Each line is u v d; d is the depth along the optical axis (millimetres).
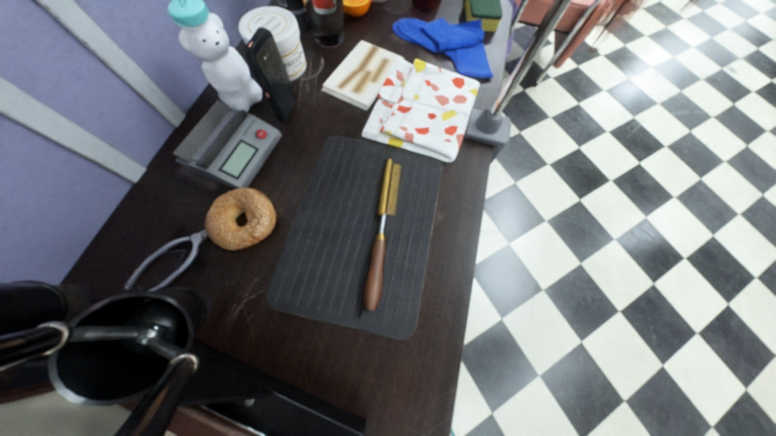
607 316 1056
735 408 954
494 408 918
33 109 254
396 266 341
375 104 447
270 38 326
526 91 1509
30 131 260
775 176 1372
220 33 326
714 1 1980
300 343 305
